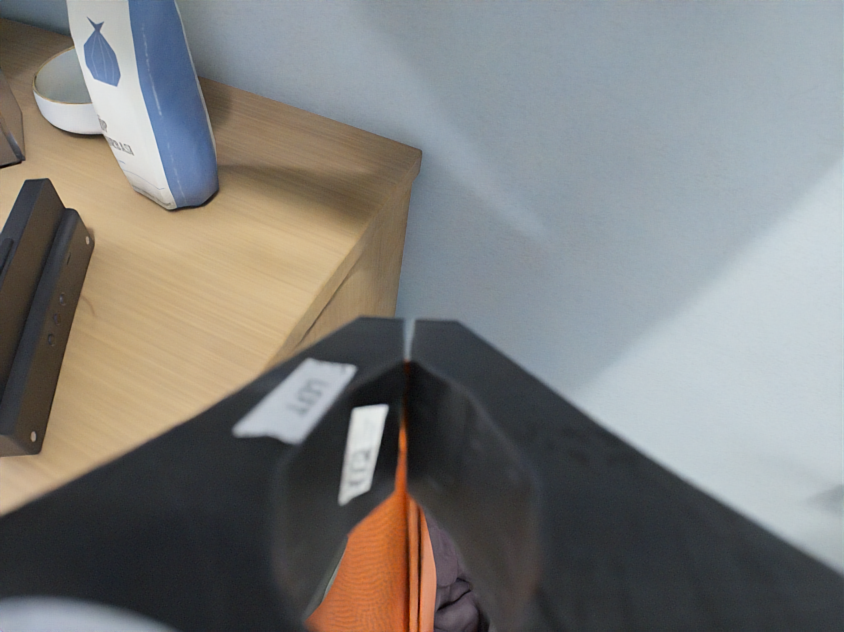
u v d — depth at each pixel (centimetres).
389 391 7.6
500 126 40.1
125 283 30.5
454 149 43.4
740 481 62.4
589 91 35.2
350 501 7.3
